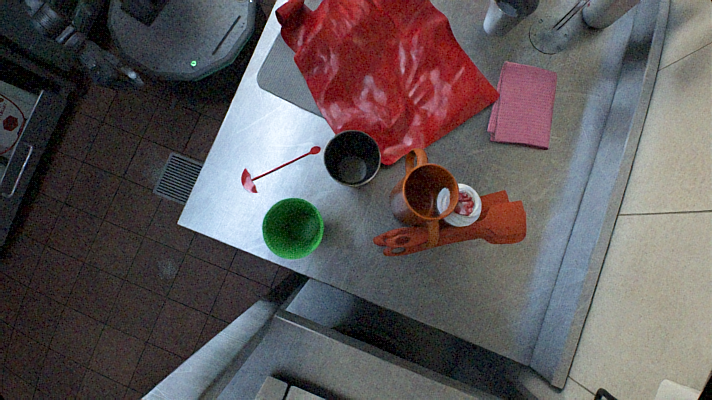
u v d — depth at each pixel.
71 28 0.843
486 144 0.541
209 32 1.189
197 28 1.191
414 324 0.789
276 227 0.462
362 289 0.516
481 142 0.541
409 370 0.400
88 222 1.373
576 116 0.546
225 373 0.253
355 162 0.524
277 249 0.428
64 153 1.405
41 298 1.339
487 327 0.510
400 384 0.397
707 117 0.378
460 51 0.549
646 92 0.488
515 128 0.534
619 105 0.526
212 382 0.230
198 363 0.245
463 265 0.520
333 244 0.524
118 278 1.348
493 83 0.552
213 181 0.535
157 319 1.330
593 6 0.535
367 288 0.516
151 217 1.375
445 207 0.459
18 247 1.361
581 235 0.499
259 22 1.274
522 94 0.540
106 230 1.369
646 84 0.490
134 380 1.305
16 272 1.350
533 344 0.507
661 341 0.338
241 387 0.397
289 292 0.518
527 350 0.506
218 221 0.528
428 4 0.557
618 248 0.448
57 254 1.359
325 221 0.528
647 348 0.351
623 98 0.522
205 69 1.175
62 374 1.306
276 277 1.348
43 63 1.450
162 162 1.400
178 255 1.358
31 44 1.104
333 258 0.521
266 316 0.386
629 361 0.367
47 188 1.389
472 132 0.543
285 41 0.545
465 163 0.538
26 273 1.350
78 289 1.343
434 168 0.451
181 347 1.319
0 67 1.450
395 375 0.398
